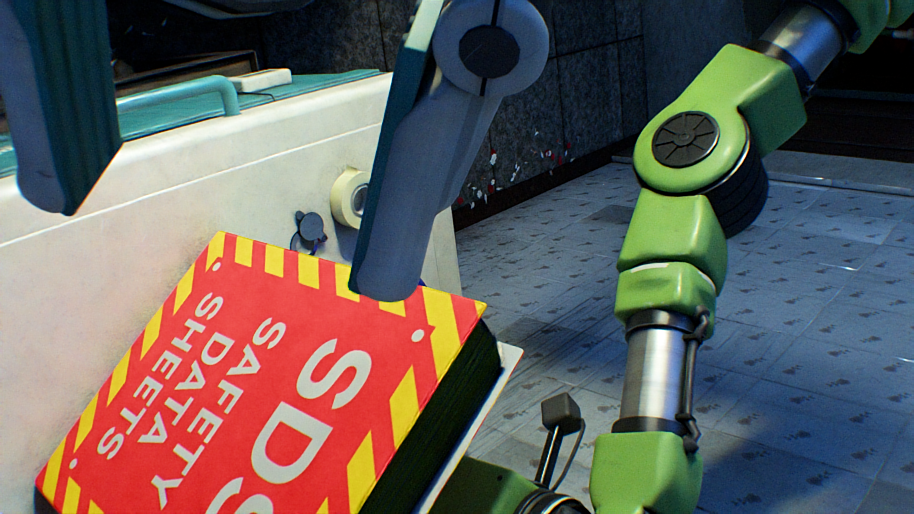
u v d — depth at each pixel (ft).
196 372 1.841
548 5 0.385
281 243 2.378
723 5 9.054
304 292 1.822
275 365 1.710
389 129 0.417
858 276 4.600
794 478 2.967
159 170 2.068
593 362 4.089
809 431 3.239
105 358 2.024
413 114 0.405
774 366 3.784
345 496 1.383
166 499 1.613
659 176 1.940
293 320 1.777
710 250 1.835
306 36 5.061
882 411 3.277
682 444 1.617
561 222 6.243
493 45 0.366
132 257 2.041
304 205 2.417
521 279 5.258
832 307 4.278
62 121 0.458
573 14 7.006
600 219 6.202
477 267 5.560
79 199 0.508
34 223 1.847
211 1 3.673
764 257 5.077
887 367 3.601
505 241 5.991
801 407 3.418
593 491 1.631
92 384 2.006
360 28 5.360
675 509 1.594
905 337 3.838
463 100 0.400
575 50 7.107
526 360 4.205
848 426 3.221
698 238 1.819
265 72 2.829
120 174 1.991
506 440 3.524
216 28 4.597
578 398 3.777
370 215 0.463
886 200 5.788
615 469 1.626
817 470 2.987
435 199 0.451
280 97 2.523
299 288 1.841
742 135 1.884
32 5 0.394
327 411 1.541
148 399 1.873
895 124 7.942
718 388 3.678
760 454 3.151
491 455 3.428
